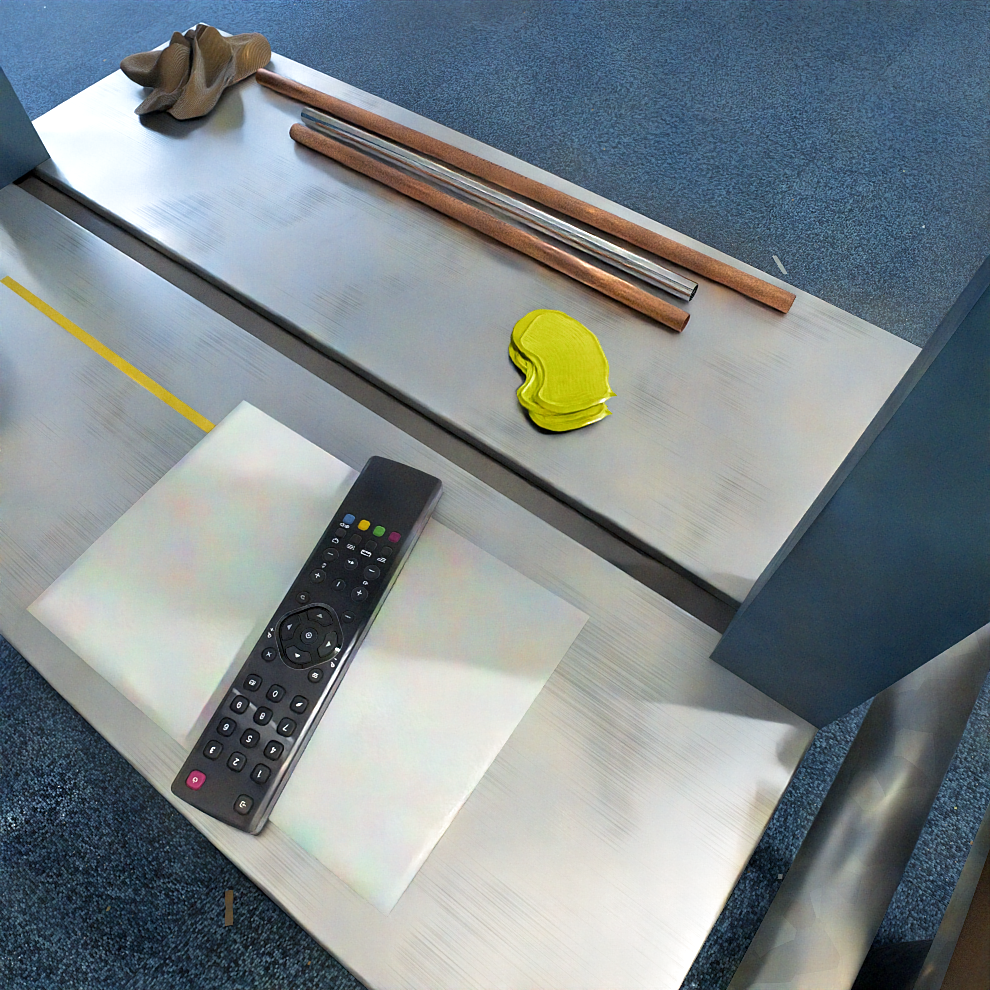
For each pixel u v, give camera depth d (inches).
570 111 79.58
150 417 20.10
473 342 21.34
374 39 87.53
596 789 15.22
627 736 15.75
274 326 22.36
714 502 18.62
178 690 16.21
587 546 18.56
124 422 20.02
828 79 83.00
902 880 41.93
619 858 14.55
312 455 19.31
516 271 22.78
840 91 81.78
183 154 25.99
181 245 23.56
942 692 16.13
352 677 16.35
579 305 22.04
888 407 10.17
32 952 40.28
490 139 77.09
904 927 40.68
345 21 89.82
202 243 23.59
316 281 22.64
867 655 12.65
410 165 24.87
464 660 16.53
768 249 68.47
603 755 15.56
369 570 16.72
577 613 17.07
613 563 18.32
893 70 84.17
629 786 15.24
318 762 15.44
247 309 22.73
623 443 19.54
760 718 15.91
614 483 18.92
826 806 15.73
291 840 14.75
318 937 13.87
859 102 80.71
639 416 19.98
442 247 23.35
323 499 18.64
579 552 17.95
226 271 22.92
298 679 15.49
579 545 18.06
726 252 68.26
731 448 19.44
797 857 15.35
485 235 23.62
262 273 22.85
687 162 75.03
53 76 84.98
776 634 14.05
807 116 79.24
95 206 24.81
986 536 9.12
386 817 14.88
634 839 14.72
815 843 15.15
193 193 24.87
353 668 16.45
